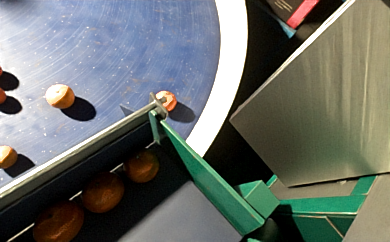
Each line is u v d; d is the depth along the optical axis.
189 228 0.319
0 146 0.510
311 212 0.260
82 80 0.631
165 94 0.621
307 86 0.237
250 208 0.260
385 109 0.190
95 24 0.724
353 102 0.208
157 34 0.777
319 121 0.249
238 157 1.347
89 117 0.593
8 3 0.670
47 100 0.546
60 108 0.559
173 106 0.631
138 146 0.368
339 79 0.207
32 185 0.263
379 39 0.167
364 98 0.199
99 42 0.699
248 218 0.270
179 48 0.777
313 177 0.307
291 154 0.316
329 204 0.248
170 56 0.751
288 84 0.254
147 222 0.322
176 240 0.308
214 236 0.314
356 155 0.236
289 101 0.266
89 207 0.296
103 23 0.734
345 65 0.196
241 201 0.265
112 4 0.779
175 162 0.392
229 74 0.681
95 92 0.626
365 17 0.167
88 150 0.294
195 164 0.316
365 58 0.181
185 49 0.782
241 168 0.997
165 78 0.709
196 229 0.319
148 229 0.316
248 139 0.381
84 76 0.638
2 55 0.599
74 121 0.578
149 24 0.786
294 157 0.315
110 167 0.349
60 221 0.272
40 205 0.289
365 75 0.188
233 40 0.764
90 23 0.720
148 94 0.669
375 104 0.194
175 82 0.713
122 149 0.340
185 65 0.753
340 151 0.249
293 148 0.306
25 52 0.620
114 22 0.748
